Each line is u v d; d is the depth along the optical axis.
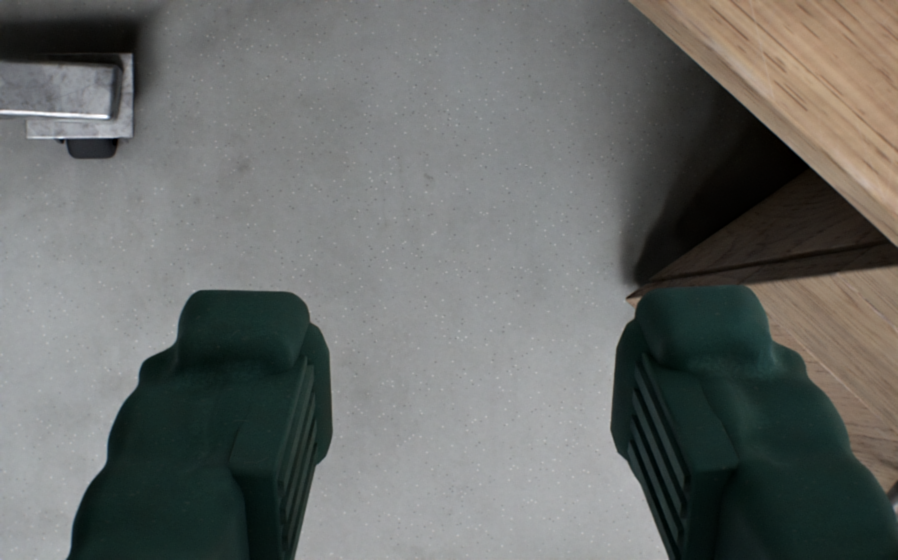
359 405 1.159
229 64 1.167
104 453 1.151
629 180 1.173
